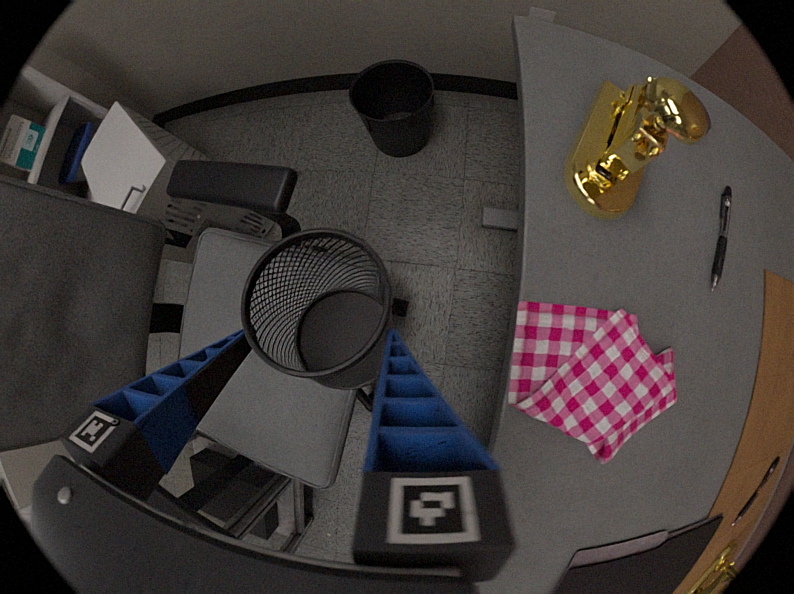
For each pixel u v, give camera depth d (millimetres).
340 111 1032
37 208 199
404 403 97
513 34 255
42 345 236
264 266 166
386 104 940
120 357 409
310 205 1030
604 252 227
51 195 221
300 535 850
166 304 587
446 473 66
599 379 213
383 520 54
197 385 108
